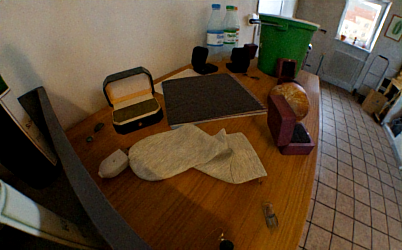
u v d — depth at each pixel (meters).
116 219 0.057
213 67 0.472
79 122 0.298
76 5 0.187
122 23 0.284
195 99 0.344
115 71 0.329
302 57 0.410
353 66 2.218
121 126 0.250
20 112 0.124
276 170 0.212
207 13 0.497
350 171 1.161
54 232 0.058
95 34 0.247
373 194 0.946
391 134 1.434
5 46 0.123
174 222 0.160
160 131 0.273
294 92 0.276
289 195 0.182
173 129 0.277
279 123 0.193
